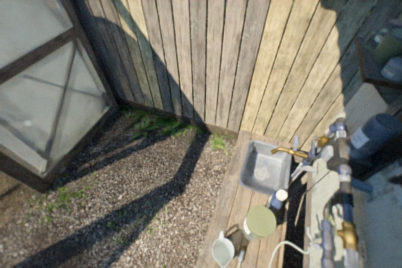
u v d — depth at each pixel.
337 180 0.810
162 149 2.115
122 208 1.736
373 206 0.574
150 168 1.974
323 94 1.422
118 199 1.781
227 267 0.857
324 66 1.276
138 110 2.449
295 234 1.628
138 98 2.266
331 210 0.556
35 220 1.664
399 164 0.517
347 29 1.088
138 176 1.919
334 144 0.678
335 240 0.705
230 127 2.071
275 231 0.947
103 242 1.572
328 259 0.580
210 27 1.351
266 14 1.173
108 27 1.659
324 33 1.139
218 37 1.384
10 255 1.516
